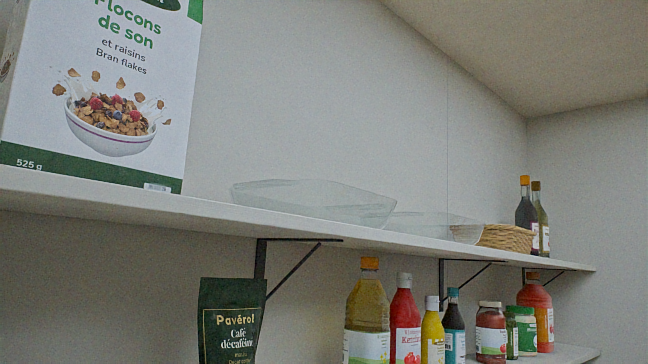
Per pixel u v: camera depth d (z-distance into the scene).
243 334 0.584
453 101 1.417
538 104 1.769
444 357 0.991
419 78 1.268
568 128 1.803
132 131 0.485
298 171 0.877
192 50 0.557
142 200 0.402
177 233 0.675
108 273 0.596
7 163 0.393
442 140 1.337
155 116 0.509
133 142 0.485
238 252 0.754
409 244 0.722
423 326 0.987
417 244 0.740
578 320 1.655
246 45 0.808
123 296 0.608
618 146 1.668
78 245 0.572
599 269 1.638
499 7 1.147
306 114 0.909
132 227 0.625
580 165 1.747
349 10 1.050
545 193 1.819
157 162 0.507
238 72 0.789
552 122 1.851
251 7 0.826
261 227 0.533
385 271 1.062
